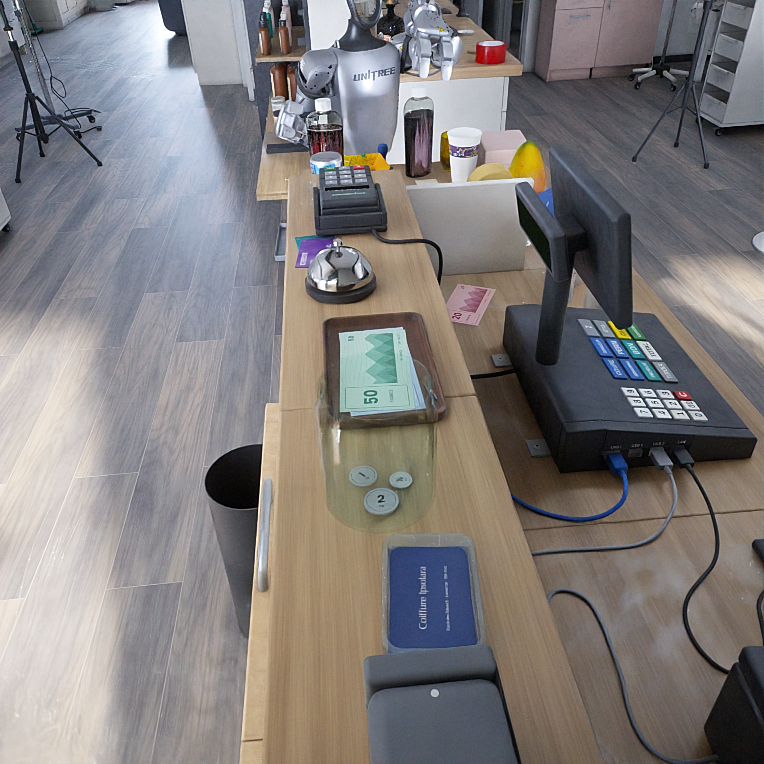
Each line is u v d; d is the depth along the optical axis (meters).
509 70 2.644
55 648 1.686
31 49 4.855
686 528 0.771
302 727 0.402
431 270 0.861
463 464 0.575
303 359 0.708
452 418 0.624
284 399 0.654
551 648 0.437
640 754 0.579
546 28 5.917
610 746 0.584
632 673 0.635
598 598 0.700
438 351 0.713
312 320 0.771
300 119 1.777
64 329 2.893
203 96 5.959
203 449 2.255
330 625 0.455
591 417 0.822
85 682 1.612
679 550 0.747
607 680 0.630
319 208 0.998
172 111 5.595
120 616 1.752
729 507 0.795
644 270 3.170
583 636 0.666
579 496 0.814
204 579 1.834
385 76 1.892
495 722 0.326
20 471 2.197
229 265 3.337
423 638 0.439
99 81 6.472
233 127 5.200
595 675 0.634
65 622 1.744
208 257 3.415
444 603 0.459
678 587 0.709
